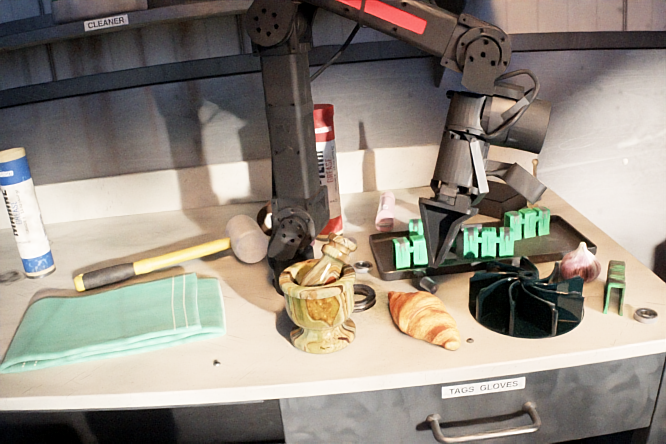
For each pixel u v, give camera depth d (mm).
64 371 653
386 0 597
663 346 598
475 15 1081
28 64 1093
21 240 898
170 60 1102
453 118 625
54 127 1145
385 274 798
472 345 635
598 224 1256
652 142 1183
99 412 1430
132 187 1182
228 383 611
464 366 600
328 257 645
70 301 795
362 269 833
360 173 1182
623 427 665
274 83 678
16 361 652
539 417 651
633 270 757
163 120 1148
